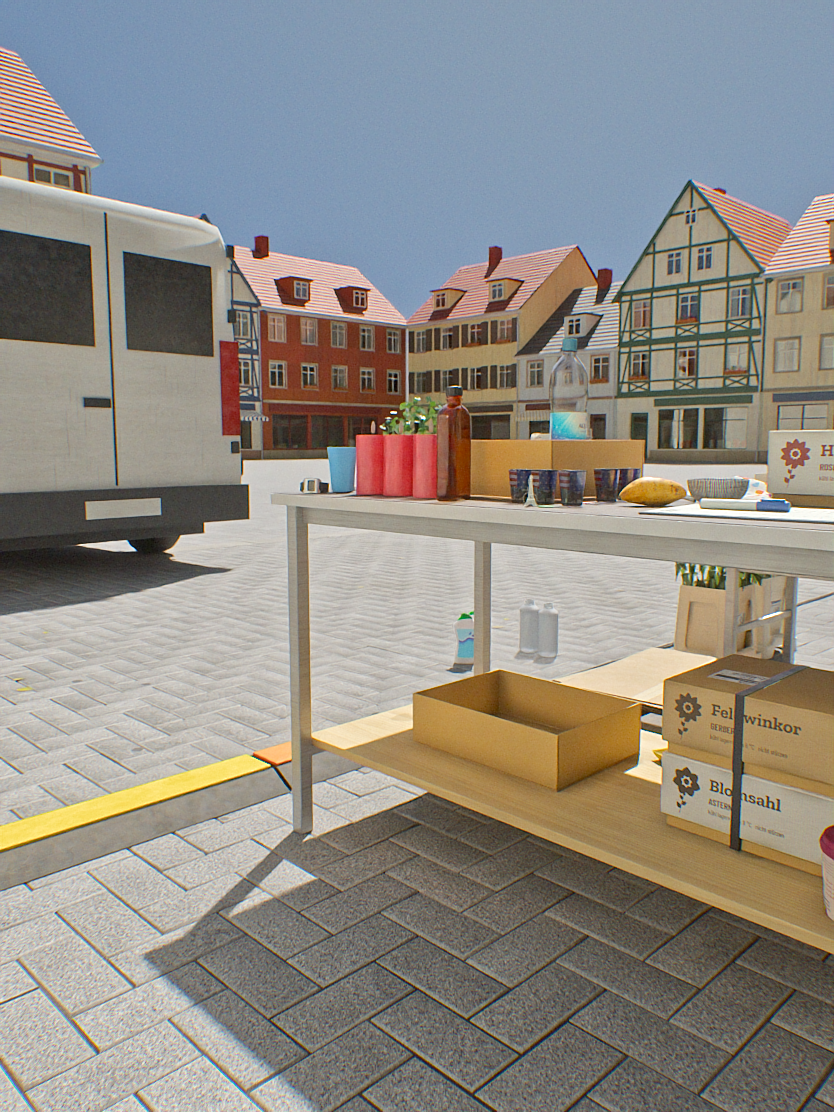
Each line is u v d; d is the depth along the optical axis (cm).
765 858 140.2
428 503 157.0
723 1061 125.5
